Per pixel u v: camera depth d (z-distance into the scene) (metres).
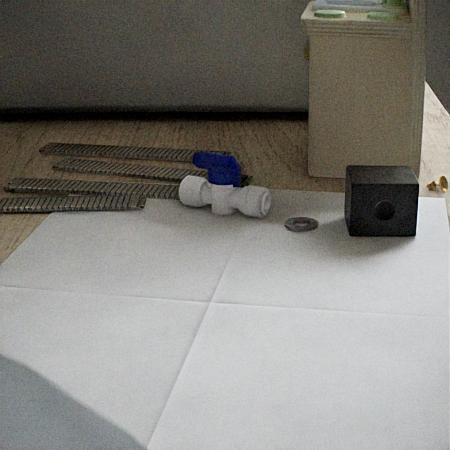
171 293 0.399
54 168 0.567
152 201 0.508
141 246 0.448
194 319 0.376
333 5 0.538
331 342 0.356
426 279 0.408
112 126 0.659
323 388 0.324
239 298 0.394
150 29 0.642
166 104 0.661
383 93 0.521
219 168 0.480
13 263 0.431
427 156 0.584
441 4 1.117
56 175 0.556
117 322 0.374
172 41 0.644
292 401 0.317
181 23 0.639
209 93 0.656
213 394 0.322
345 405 0.313
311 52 0.519
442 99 1.163
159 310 0.384
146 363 0.343
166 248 0.446
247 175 0.541
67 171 0.563
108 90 0.660
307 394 0.321
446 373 0.331
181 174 0.544
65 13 0.641
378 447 0.289
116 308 0.386
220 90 0.655
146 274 0.418
